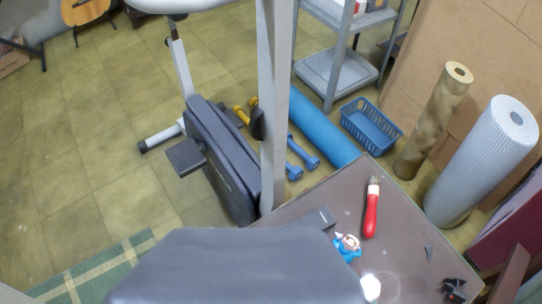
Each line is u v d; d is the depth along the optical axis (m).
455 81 0.957
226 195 1.100
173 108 1.629
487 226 1.179
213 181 1.181
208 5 0.390
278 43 0.489
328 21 1.298
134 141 1.501
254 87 1.731
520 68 0.960
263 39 0.508
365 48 1.987
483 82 1.122
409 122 1.525
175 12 0.372
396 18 1.397
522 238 0.878
